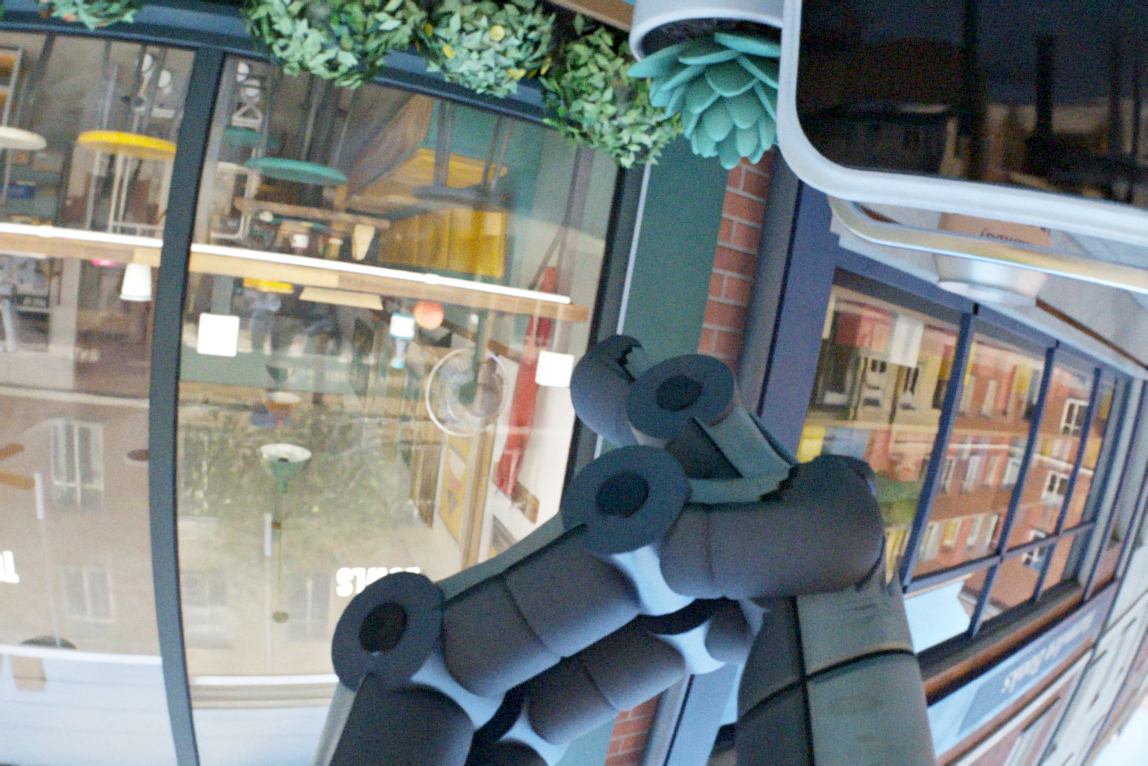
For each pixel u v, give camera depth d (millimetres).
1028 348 3977
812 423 2218
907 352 2507
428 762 61
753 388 1610
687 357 101
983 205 103
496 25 914
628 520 69
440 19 914
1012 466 3385
